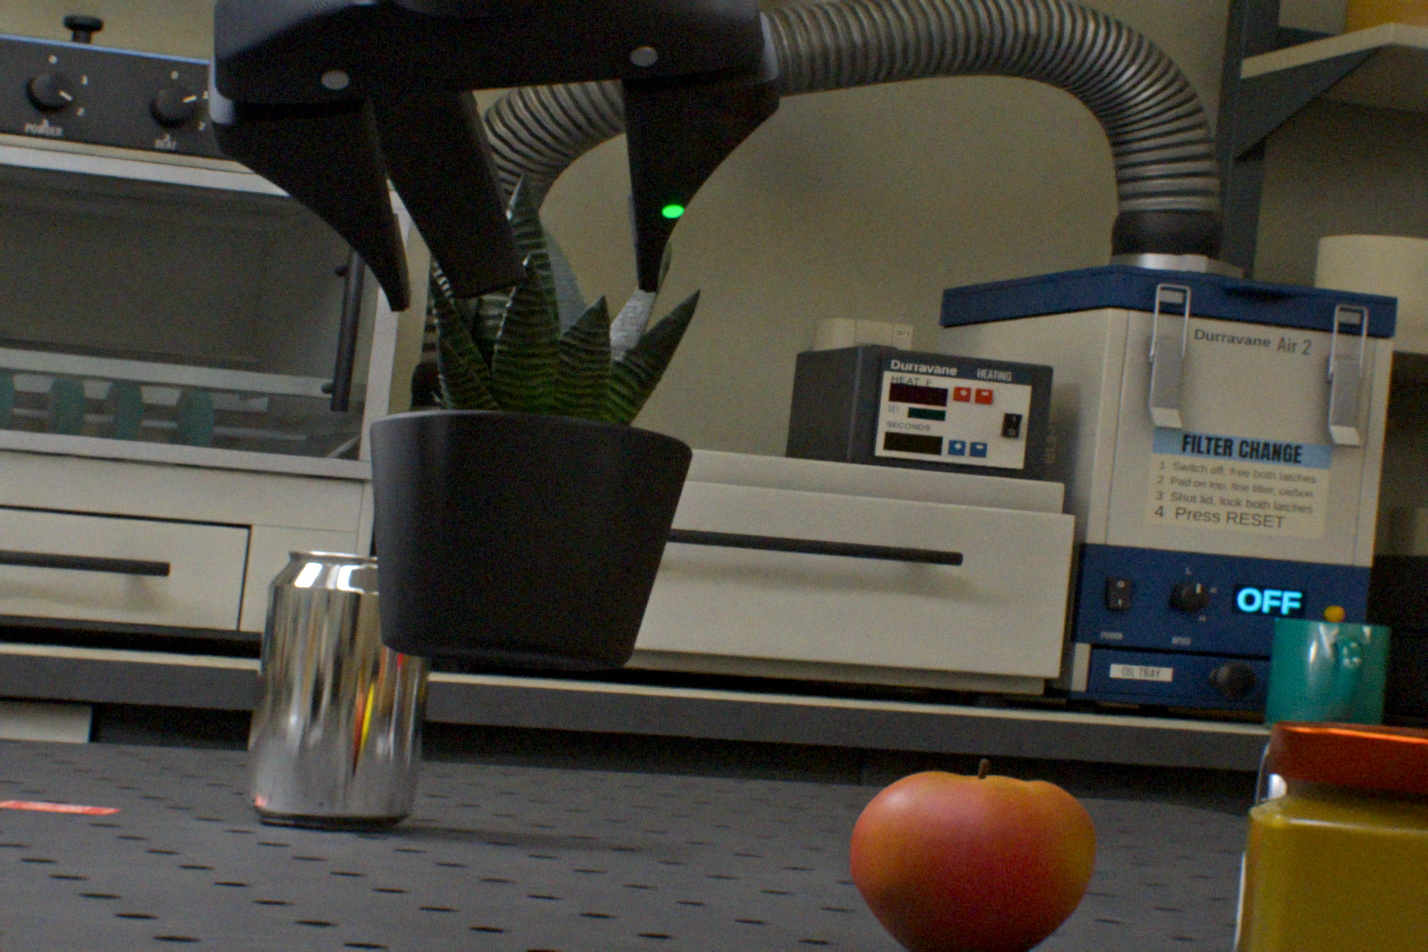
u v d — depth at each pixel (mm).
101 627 2183
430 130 793
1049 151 2991
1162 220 2594
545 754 2139
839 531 2324
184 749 1755
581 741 2148
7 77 2172
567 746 2144
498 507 792
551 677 2335
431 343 2575
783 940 974
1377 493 2522
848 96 2925
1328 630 2351
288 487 2230
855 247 2923
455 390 810
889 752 2217
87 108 2190
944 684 2373
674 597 2280
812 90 2508
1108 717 2385
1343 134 3098
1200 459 2470
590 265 2837
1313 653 2353
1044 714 2333
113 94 2196
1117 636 2442
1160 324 2462
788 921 1035
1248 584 2481
